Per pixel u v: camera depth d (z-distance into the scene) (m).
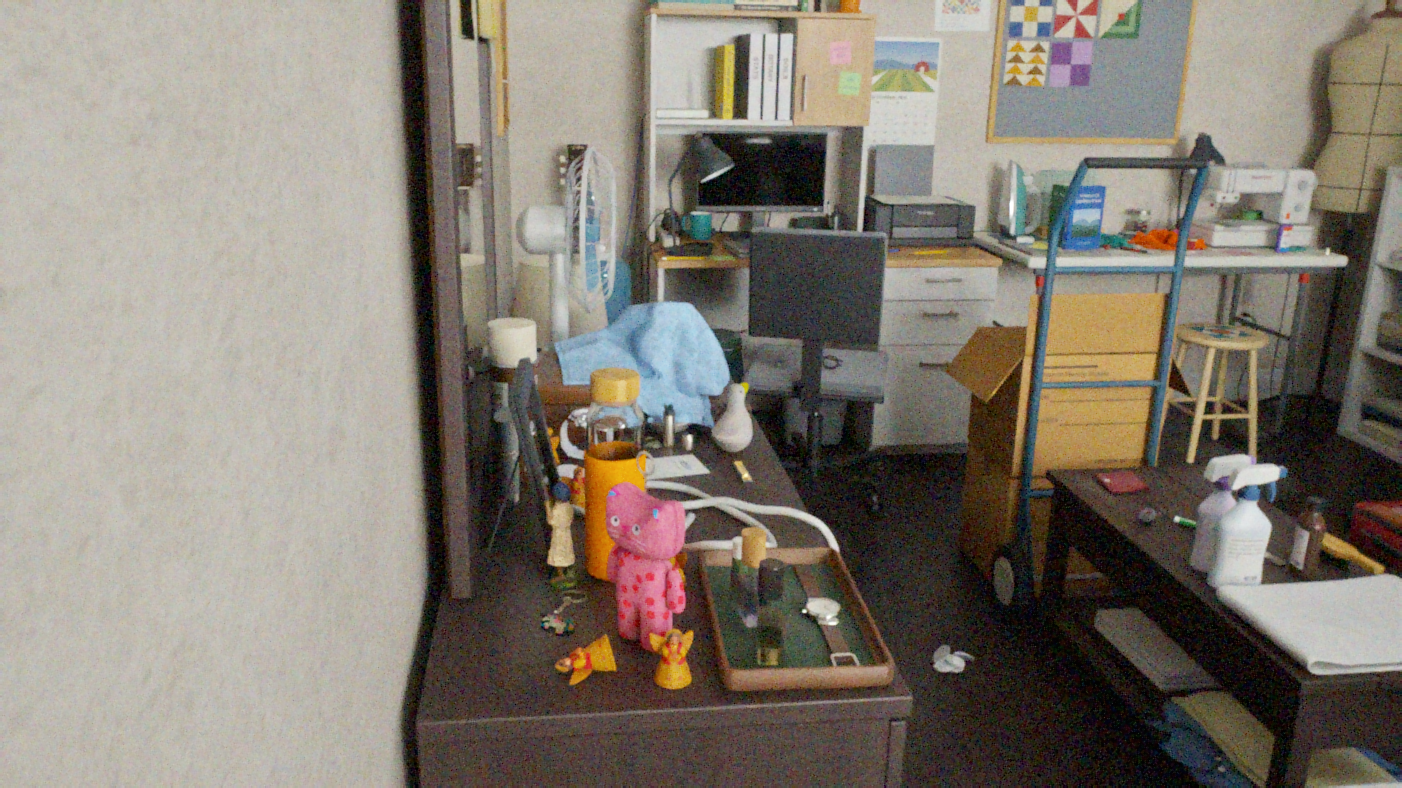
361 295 0.867
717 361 1.860
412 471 1.158
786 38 3.896
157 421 0.416
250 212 0.550
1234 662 1.989
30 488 0.314
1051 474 2.661
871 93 4.270
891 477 3.866
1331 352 4.841
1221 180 4.121
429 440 1.321
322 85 0.732
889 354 3.900
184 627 0.442
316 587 0.686
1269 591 2.012
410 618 1.121
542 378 1.720
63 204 0.339
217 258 0.494
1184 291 4.673
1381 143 4.239
